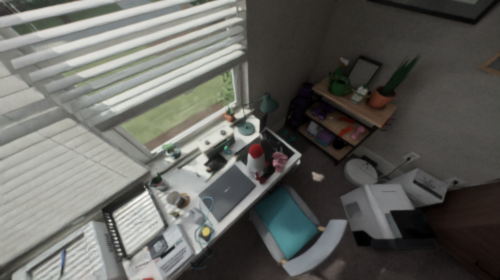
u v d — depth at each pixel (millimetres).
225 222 918
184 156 1138
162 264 783
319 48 1560
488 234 998
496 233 963
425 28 1005
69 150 655
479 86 975
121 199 974
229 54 941
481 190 1167
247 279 1329
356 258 1393
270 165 1116
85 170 774
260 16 870
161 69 723
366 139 1493
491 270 1108
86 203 895
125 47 581
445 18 916
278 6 910
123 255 827
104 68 582
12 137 527
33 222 741
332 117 1744
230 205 953
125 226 911
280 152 1174
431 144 1330
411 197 1387
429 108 1209
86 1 470
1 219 659
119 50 571
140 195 1009
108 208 948
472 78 978
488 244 1030
